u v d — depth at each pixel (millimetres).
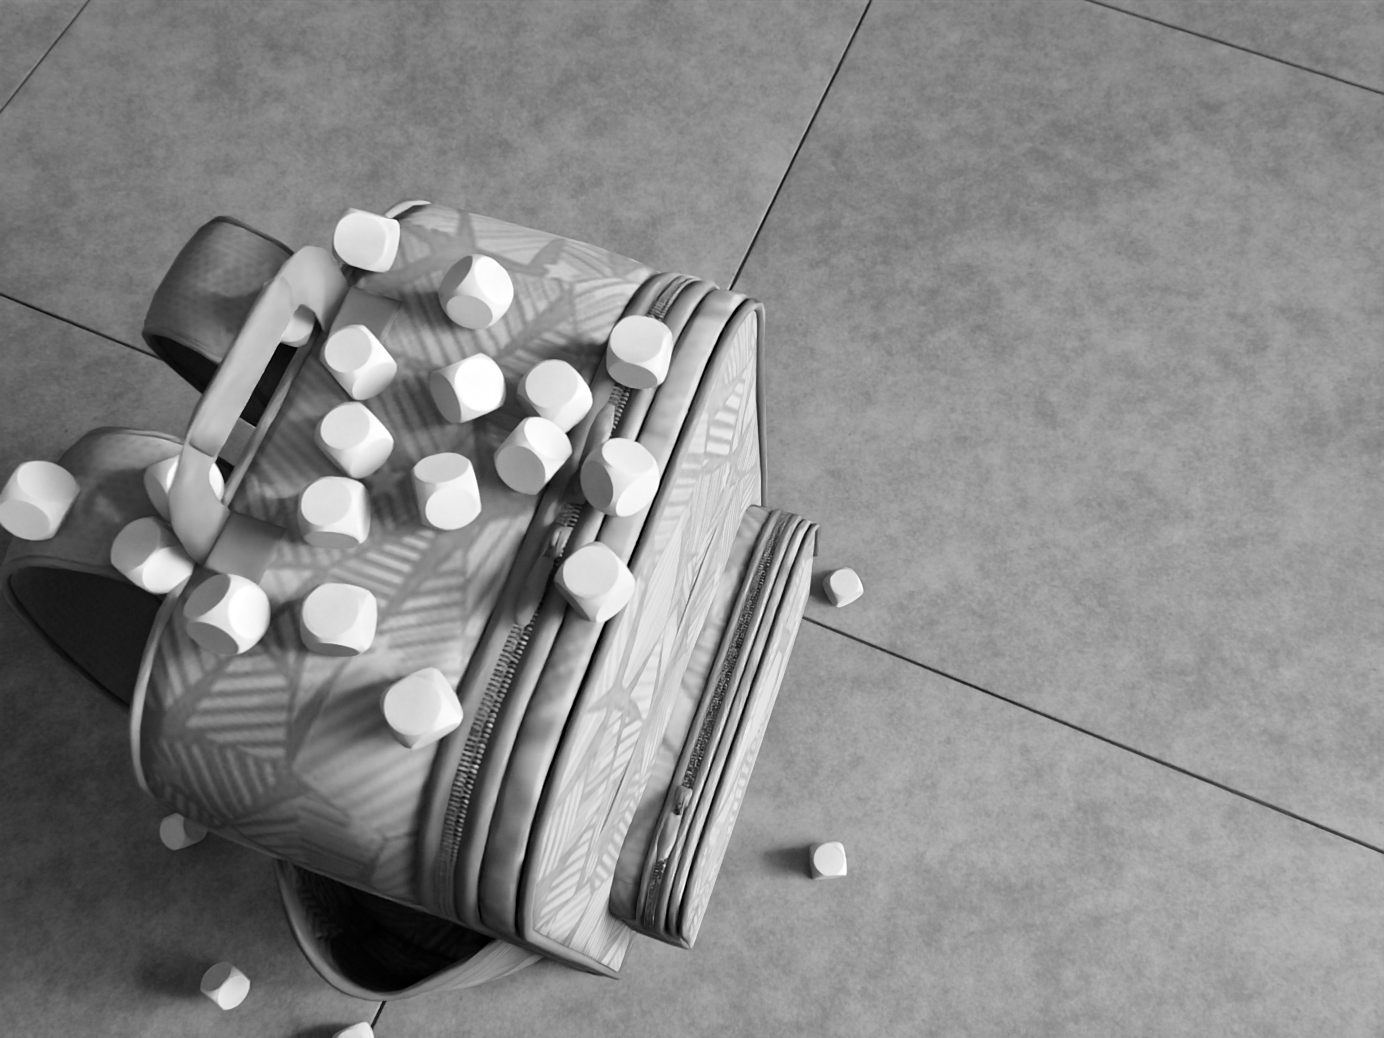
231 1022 761
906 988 769
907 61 1039
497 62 1038
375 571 446
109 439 468
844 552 876
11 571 465
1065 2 1064
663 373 466
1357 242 974
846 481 896
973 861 798
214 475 454
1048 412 918
